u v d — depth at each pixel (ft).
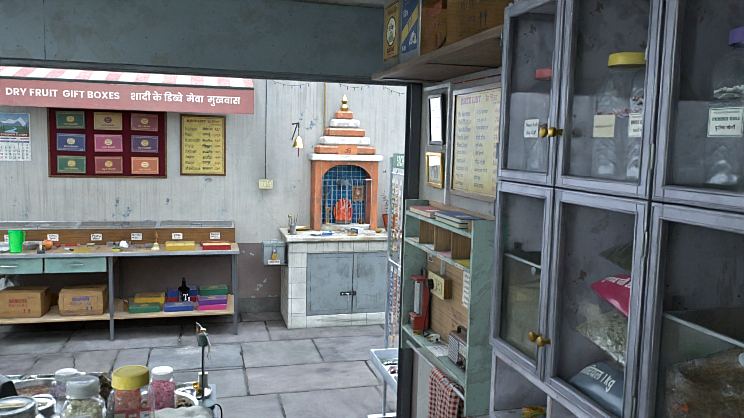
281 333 19.337
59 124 19.308
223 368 16.283
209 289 20.051
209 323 20.253
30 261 17.368
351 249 20.051
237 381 15.420
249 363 16.666
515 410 5.270
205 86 17.010
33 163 19.318
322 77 9.807
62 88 16.106
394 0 8.866
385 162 22.178
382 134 22.040
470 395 7.533
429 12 7.436
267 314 21.410
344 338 19.012
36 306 17.769
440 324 9.378
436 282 9.106
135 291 20.489
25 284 19.626
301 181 21.490
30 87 15.916
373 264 20.296
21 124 19.100
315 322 20.006
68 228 18.768
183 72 9.277
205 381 8.594
